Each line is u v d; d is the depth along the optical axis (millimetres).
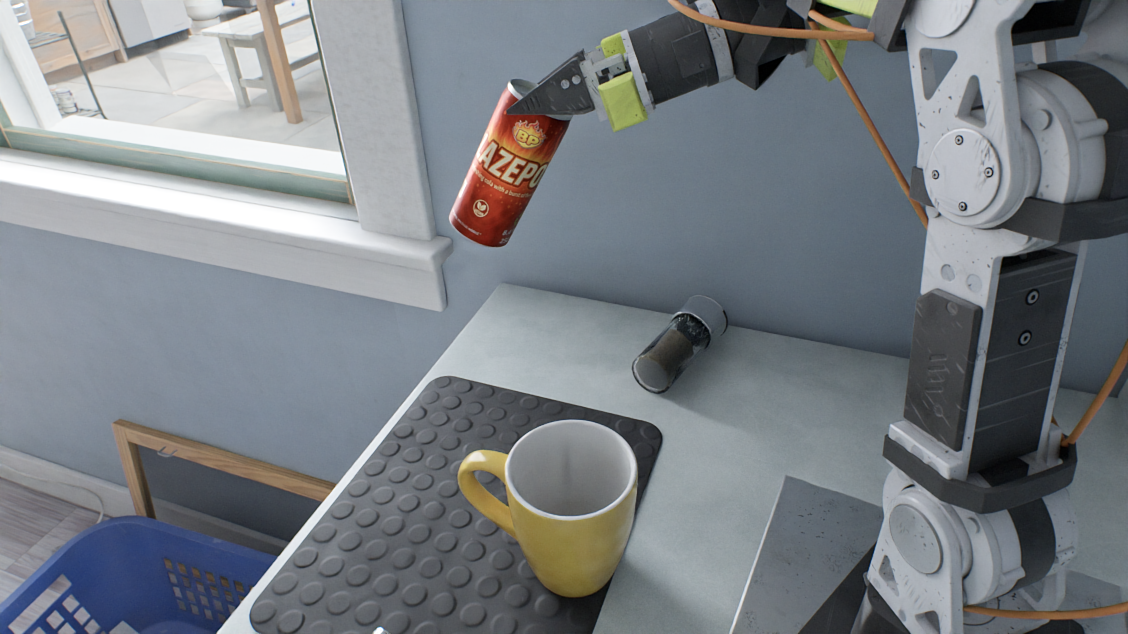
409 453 631
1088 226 275
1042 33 299
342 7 729
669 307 821
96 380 1395
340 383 1123
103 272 1179
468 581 526
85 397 1451
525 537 469
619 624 498
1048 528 355
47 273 1240
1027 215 285
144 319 1215
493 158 523
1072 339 679
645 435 643
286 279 1001
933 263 342
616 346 753
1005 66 275
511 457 481
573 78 466
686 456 624
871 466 610
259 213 935
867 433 642
